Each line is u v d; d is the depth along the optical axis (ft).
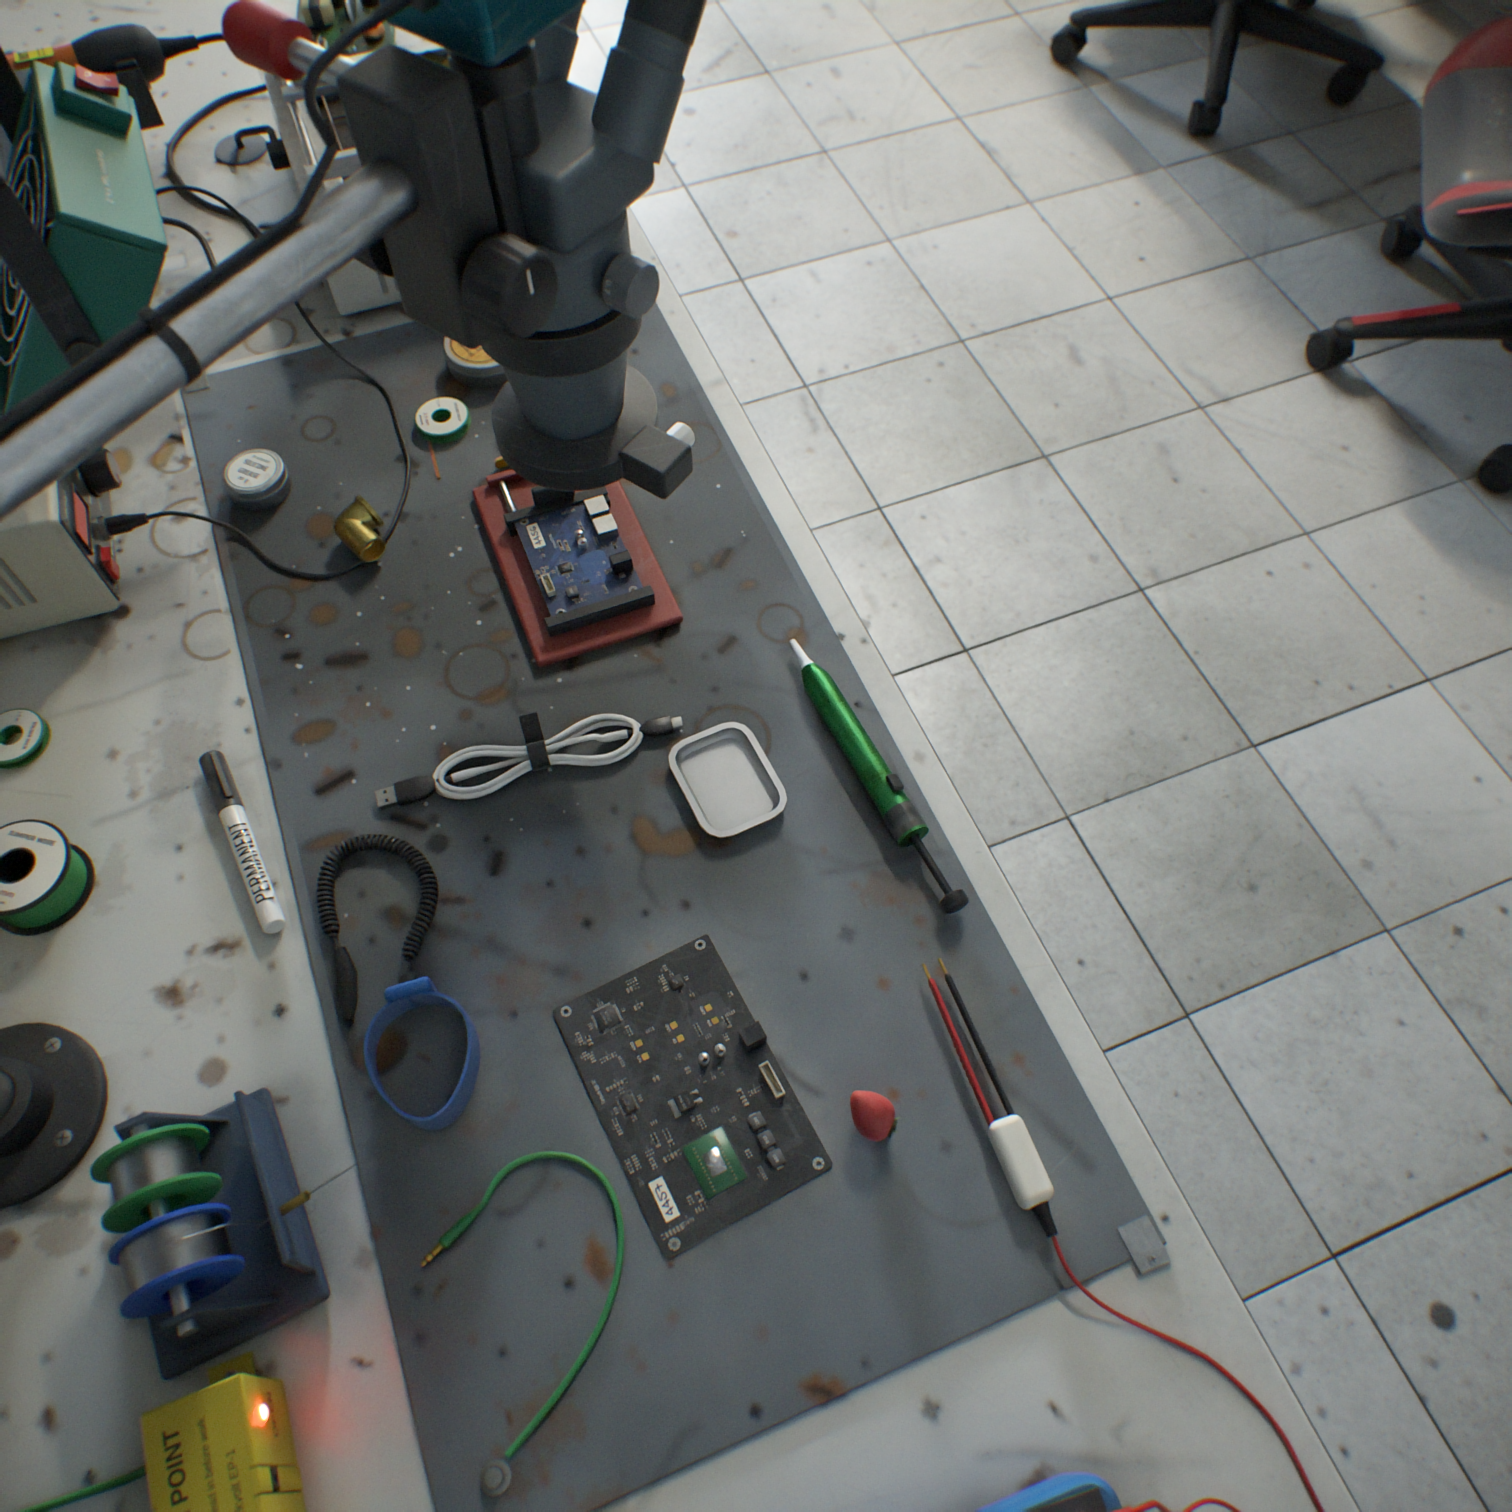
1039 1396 1.937
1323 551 6.139
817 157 7.849
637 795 2.496
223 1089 2.193
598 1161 2.119
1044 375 6.799
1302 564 6.093
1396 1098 4.714
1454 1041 4.831
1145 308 7.088
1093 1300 1.990
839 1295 2.007
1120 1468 1.886
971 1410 1.927
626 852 2.428
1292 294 7.149
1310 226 7.475
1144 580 6.043
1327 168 7.777
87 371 1.421
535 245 1.877
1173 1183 2.106
